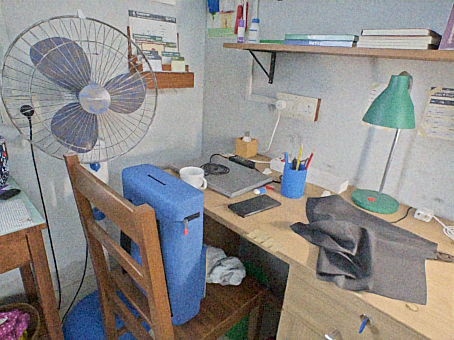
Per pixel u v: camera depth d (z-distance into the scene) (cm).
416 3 84.9
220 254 103.4
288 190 95.2
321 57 108.5
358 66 100.1
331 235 72.4
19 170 108.8
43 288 86.1
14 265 78.8
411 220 87.6
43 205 114.0
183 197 69.6
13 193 89.4
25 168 110.0
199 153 172.2
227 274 97.2
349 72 102.7
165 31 131.4
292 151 127.5
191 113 158.4
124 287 94.8
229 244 155.3
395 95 73.7
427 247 74.2
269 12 119.4
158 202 71.1
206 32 147.2
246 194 96.6
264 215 84.5
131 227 59.1
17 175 108.9
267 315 143.4
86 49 111.8
